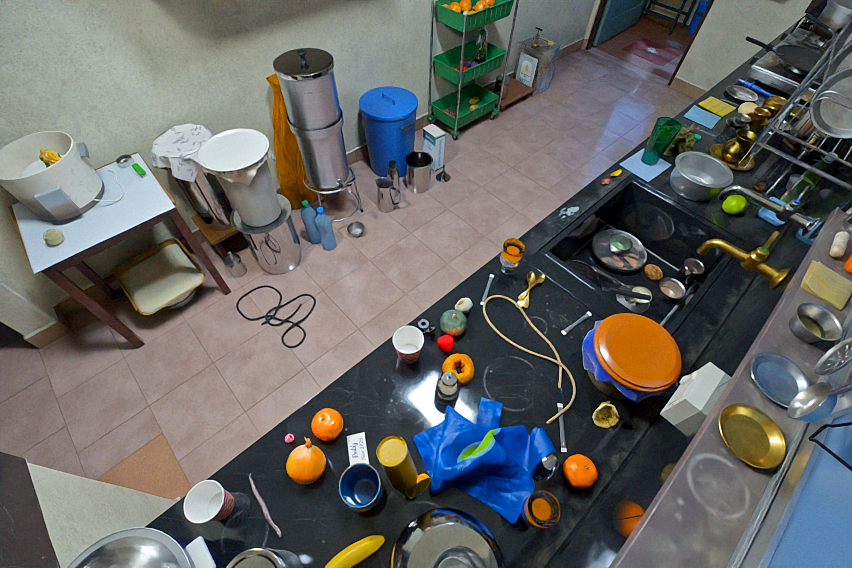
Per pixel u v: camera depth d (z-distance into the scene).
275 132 2.014
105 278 1.909
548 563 0.751
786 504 0.481
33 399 1.680
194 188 1.762
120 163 1.632
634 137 2.913
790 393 0.615
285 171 2.165
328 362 1.821
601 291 1.132
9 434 1.591
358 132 2.522
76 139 1.521
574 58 3.630
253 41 1.754
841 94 0.896
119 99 1.540
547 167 2.678
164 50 1.543
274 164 2.240
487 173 2.626
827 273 0.756
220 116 1.863
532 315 1.078
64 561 0.736
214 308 1.975
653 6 4.310
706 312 1.095
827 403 0.428
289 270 2.108
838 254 0.772
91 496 0.953
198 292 2.029
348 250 2.213
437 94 2.805
